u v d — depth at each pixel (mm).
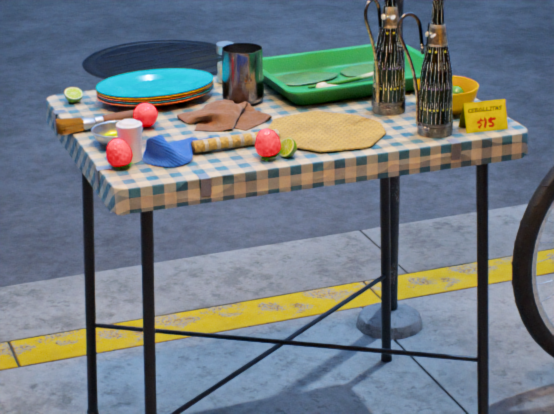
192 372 3648
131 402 3511
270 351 3222
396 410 3459
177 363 3694
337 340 3800
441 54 2844
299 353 3735
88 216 3248
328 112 3037
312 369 3655
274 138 2774
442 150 2863
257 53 3067
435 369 3645
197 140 2823
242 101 3089
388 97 3017
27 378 3630
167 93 3077
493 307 3969
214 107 3024
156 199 2685
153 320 2831
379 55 2996
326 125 2957
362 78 3242
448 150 2868
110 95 3084
